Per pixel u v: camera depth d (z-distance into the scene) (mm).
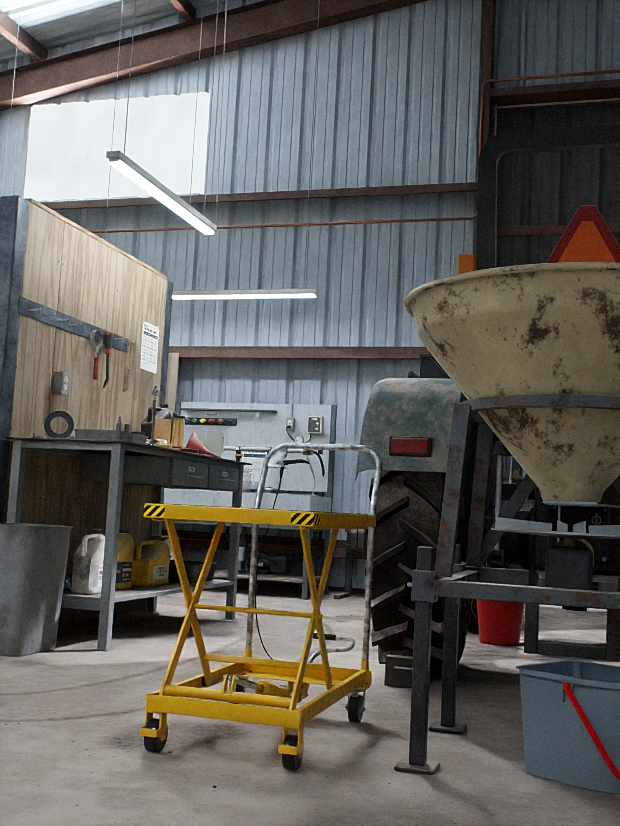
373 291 8132
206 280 8581
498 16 8098
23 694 3179
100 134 9050
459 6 8197
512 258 7990
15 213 4477
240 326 8436
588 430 2463
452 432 2525
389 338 8049
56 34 9074
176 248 8699
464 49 8144
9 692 3199
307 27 8472
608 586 7497
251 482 7995
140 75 8999
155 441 5109
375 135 8305
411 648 3711
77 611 5066
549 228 7879
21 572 3929
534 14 8008
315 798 2191
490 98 7871
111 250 5332
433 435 3561
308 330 8257
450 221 8012
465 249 7957
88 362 5120
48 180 9158
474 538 3022
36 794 2113
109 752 2499
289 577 7424
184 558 8344
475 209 7977
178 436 5589
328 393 8152
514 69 8003
